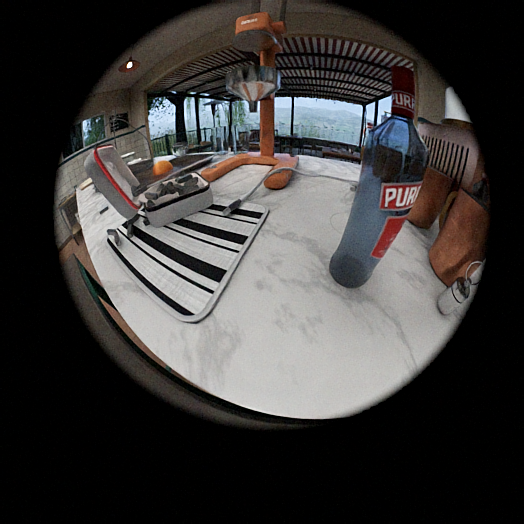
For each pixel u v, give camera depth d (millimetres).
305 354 62
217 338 69
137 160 676
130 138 2175
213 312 86
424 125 220
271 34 151
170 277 102
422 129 235
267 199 227
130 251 118
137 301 76
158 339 57
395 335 57
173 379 60
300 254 136
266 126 356
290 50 1477
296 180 298
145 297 82
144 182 170
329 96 4390
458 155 115
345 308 87
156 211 146
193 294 93
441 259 83
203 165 419
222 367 52
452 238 71
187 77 2155
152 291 87
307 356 61
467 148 82
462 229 58
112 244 120
